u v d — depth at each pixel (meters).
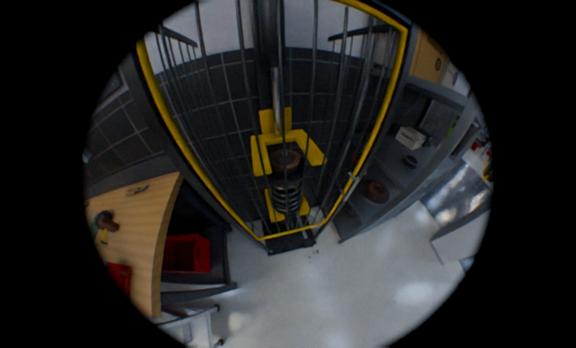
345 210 1.210
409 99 0.565
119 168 0.397
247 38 0.264
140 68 0.064
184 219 0.953
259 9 0.130
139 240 0.277
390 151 0.571
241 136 0.554
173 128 0.142
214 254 0.854
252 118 0.176
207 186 0.252
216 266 0.784
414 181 0.346
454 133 0.173
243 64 0.115
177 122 0.402
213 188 0.262
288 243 1.092
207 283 0.673
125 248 0.235
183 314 0.415
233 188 0.810
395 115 0.656
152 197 0.430
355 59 0.372
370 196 0.803
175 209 0.813
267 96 0.356
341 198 0.484
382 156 0.536
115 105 0.209
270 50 0.210
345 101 0.533
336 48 0.337
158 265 0.253
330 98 0.509
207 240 0.896
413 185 0.352
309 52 0.339
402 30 0.077
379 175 0.978
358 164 0.343
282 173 0.405
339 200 0.499
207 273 0.732
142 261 0.227
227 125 0.494
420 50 0.187
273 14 0.138
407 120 0.713
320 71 0.405
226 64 0.312
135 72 0.060
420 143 0.580
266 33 0.177
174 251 0.795
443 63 0.197
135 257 0.227
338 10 0.203
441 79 0.276
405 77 0.146
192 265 0.752
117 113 0.235
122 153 0.359
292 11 0.208
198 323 0.402
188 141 0.483
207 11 0.145
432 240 0.864
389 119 0.224
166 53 0.069
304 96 0.481
